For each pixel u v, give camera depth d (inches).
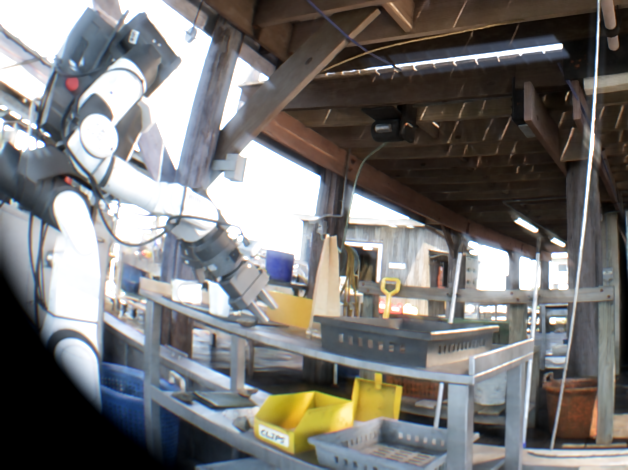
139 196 26.28
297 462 27.16
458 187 211.85
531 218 272.09
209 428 30.06
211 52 105.32
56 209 25.19
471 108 133.06
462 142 151.09
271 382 110.86
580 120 105.81
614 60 106.00
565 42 112.19
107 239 63.89
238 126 101.46
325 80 137.07
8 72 83.66
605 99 120.50
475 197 223.49
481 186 208.91
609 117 138.61
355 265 159.38
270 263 140.40
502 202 223.17
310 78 102.87
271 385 107.14
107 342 57.60
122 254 149.78
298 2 111.37
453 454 25.82
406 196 205.42
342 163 164.70
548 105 124.62
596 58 60.54
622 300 200.24
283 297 49.36
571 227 131.08
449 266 253.28
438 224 254.76
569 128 140.83
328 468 28.16
